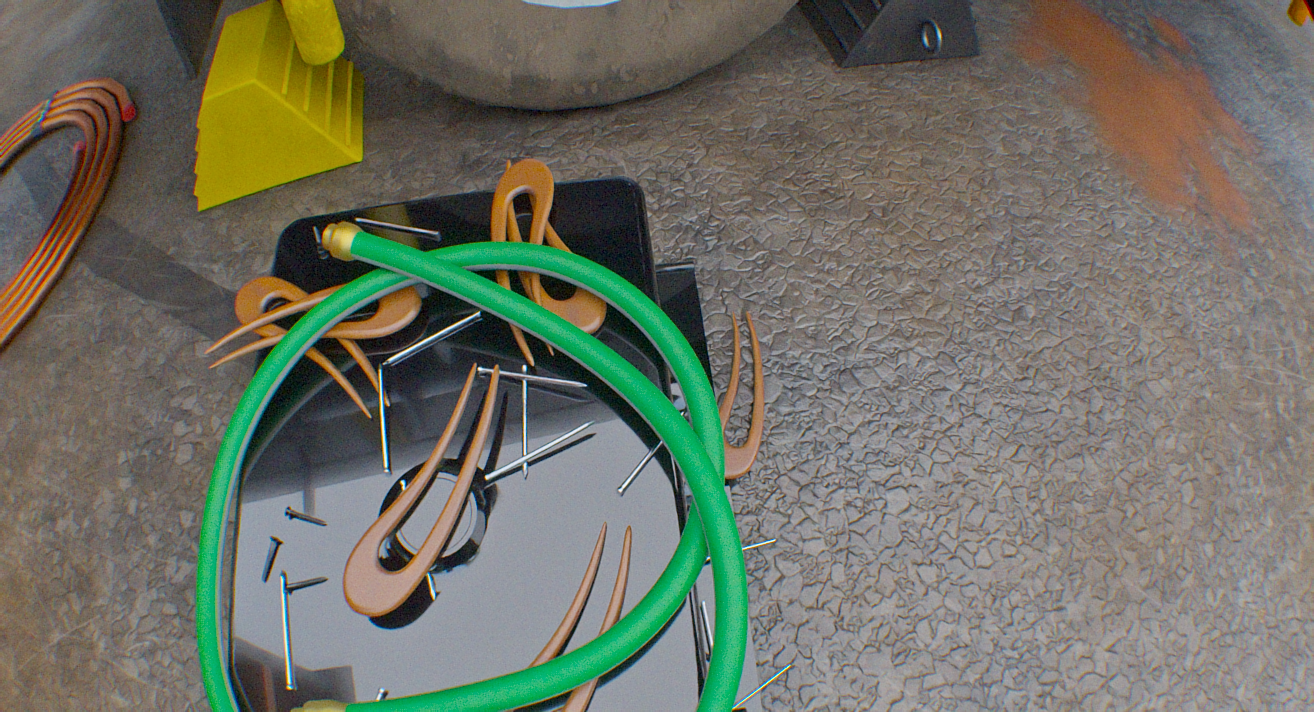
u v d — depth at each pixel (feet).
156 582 1.750
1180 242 2.258
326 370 1.443
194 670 1.636
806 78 2.615
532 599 1.224
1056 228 2.275
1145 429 1.911
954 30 2.567
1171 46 2.915
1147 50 2.858
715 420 1.326
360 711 1.055
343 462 1.347
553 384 1.418
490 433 1.372
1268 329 2.072
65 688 1.556
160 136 2.636
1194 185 2.409
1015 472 1.871
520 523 1.289
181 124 2.658
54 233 2.332
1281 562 1.642
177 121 2.672
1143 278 2.177
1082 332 2.077
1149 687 1.540
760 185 2.359
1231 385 1.967
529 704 1.081
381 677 1.156
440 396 1.411
